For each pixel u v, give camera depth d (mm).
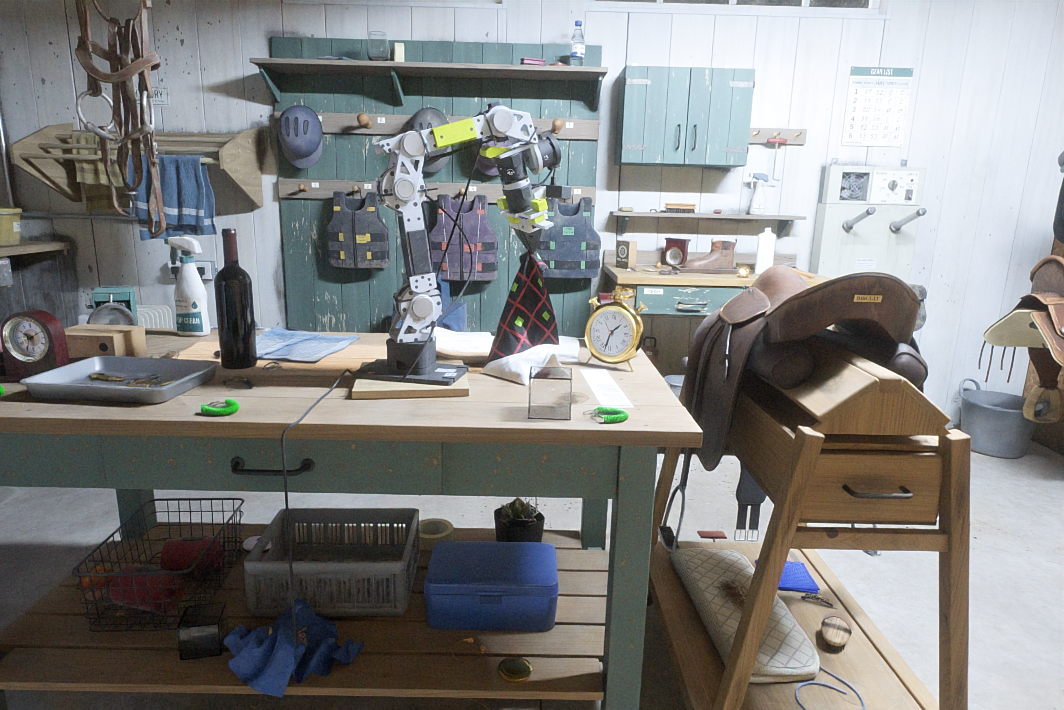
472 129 1273
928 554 2305
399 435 1126
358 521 1736
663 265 3192
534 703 1584
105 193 3156
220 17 3086
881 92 3165
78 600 1550
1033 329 2829
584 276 3234
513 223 1426
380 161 3219
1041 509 2672
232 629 1461
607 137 3215
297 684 1303
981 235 3329
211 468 1174
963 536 1158
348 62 2881
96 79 1168
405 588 1504
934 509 1171
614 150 3229
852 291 1192
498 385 1369
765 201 3203
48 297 3382
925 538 1168
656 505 1945
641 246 3335
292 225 3287
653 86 2946
